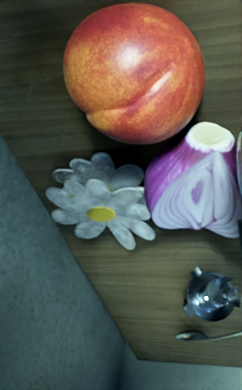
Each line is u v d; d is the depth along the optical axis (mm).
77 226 386
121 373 649
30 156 374
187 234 411
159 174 292
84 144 353
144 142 257
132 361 655
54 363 485
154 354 612
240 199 281
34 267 455
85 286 558
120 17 232
